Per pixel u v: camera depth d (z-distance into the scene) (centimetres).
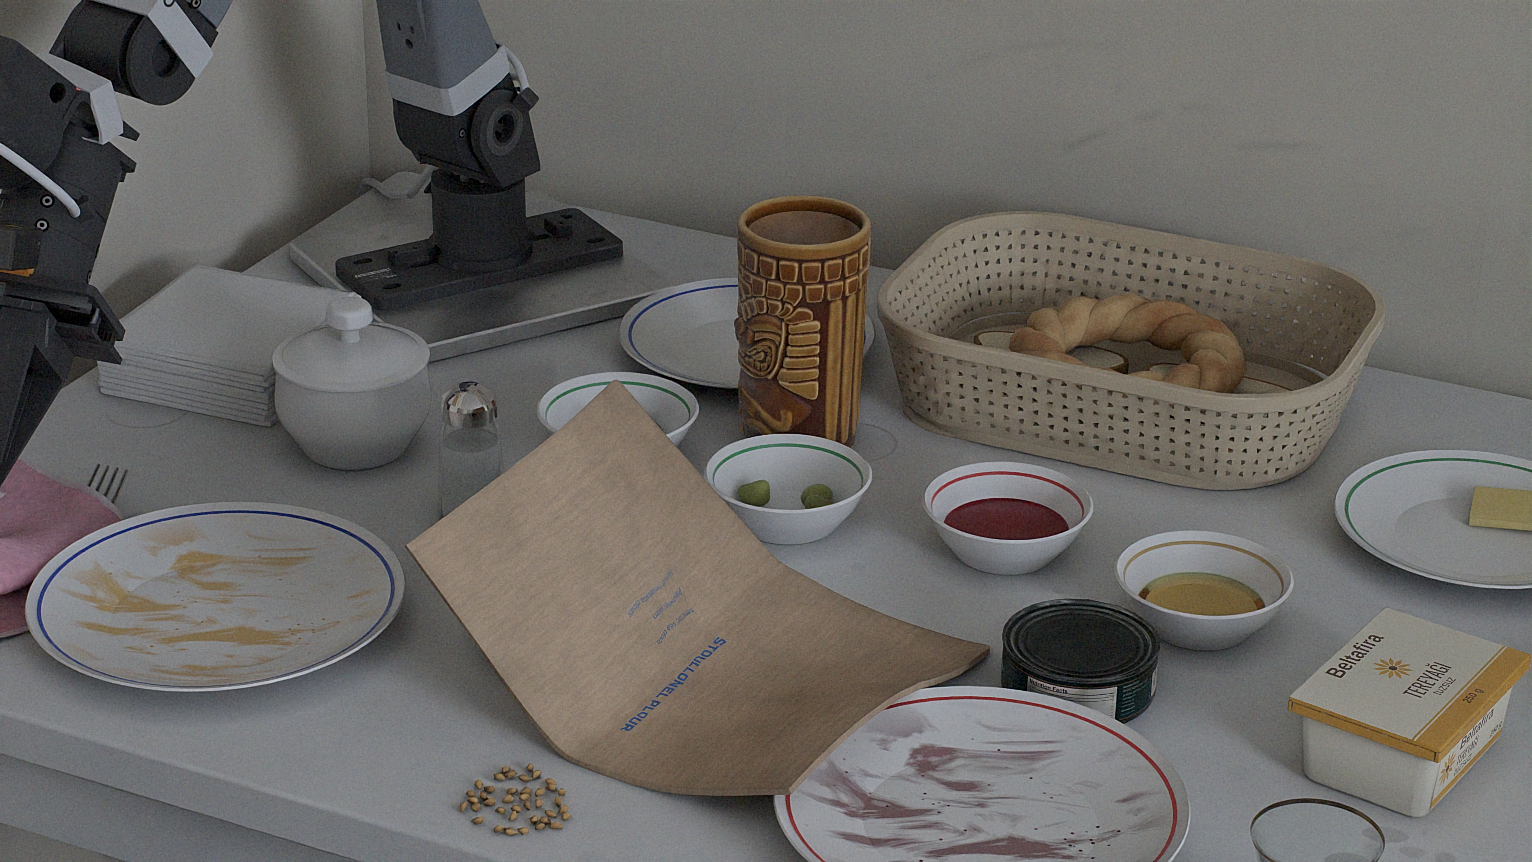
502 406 200.7
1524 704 170.3
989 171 216.7
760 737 163.3
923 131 217.6
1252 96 205.9
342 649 170.5
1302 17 202.2
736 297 213.2
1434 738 157.5
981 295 211.4
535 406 200.7
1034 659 168.1
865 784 161.2
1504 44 197.1
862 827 158.0
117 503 188.3
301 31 226.9
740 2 219.7
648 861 156.0
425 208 229.2
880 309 197.1
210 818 169.8
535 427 198.1
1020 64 212.3
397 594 175.5
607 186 231.0
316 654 170.8
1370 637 166.2
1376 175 204.4
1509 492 188.7
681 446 196.1
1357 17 200.5
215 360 196.9
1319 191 206.6
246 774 162.4
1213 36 205.4
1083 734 164.3
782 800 157.7
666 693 168.5
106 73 182.5
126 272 213.2
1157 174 211.2
